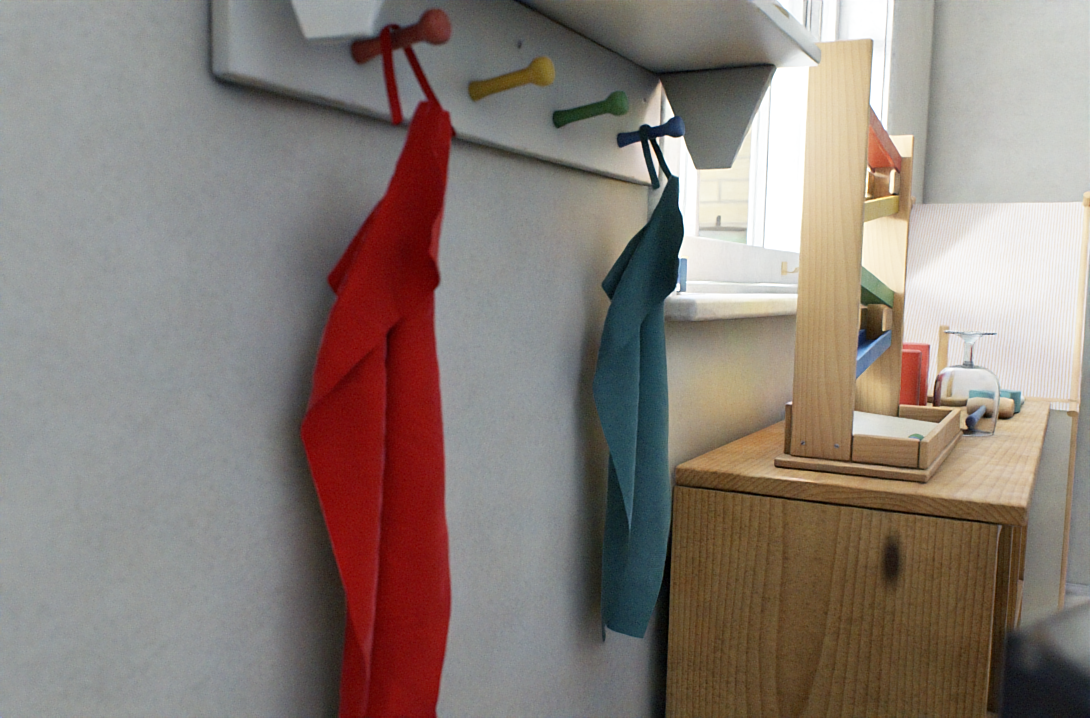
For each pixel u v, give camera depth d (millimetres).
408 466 649
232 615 607
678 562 1208
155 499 549
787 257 2209
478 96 765
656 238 989
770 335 1642
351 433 627
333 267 667
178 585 568
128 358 527
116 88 509
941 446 1259
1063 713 252
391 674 656
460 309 808
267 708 640
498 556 891
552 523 981
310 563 667
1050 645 259
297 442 648
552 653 1001
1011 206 2521
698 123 1076
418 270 639
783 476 1146
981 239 2479
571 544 1023
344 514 623
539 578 965
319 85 617
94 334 508
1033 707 258
